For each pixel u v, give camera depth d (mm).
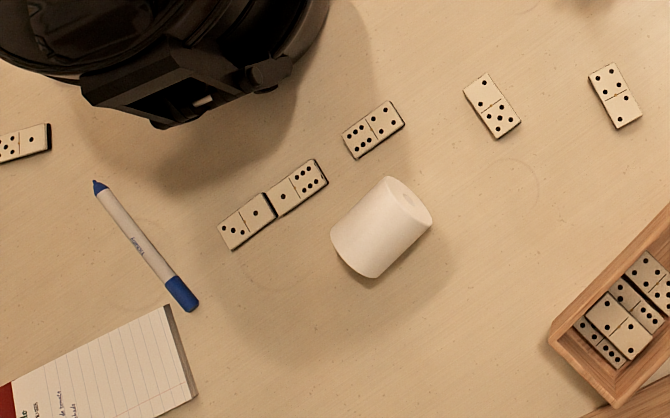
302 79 450
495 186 430
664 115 446
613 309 387
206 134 436
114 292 400
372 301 404
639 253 376
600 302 389
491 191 429
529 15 467
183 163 429
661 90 451
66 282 401
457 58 457
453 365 393
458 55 457
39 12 260
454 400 386
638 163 436
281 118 441
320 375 388
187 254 409
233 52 372
